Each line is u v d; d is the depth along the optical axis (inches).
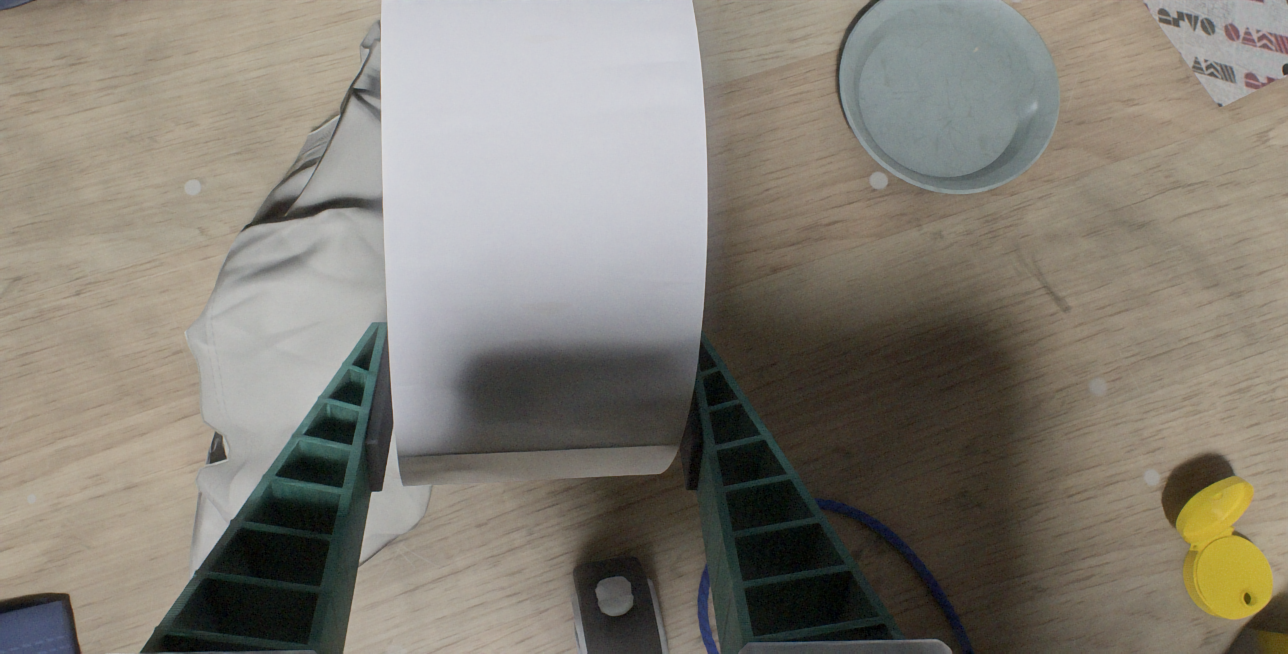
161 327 21.25
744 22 23.38
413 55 6.15
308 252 17.05
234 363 17.74
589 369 6.58
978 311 22.34
